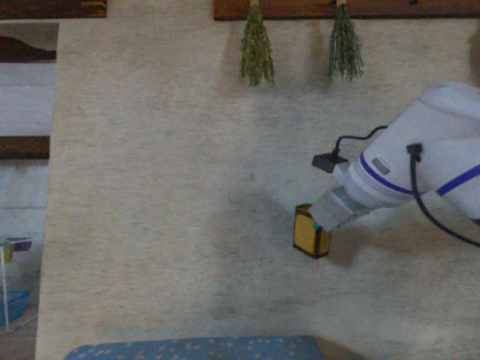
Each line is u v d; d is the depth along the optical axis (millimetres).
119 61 613
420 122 246
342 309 547
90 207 575
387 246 561
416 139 251
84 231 569
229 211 571
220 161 583
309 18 613
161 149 587
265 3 605
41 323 547
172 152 586
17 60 791
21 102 1243
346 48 546
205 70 608
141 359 434
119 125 594
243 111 595
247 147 586
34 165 2773
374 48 610
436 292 549
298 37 614
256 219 569
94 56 615
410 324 542
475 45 609
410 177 255
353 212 339
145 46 617
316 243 467
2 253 2095
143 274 558
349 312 546
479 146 217
